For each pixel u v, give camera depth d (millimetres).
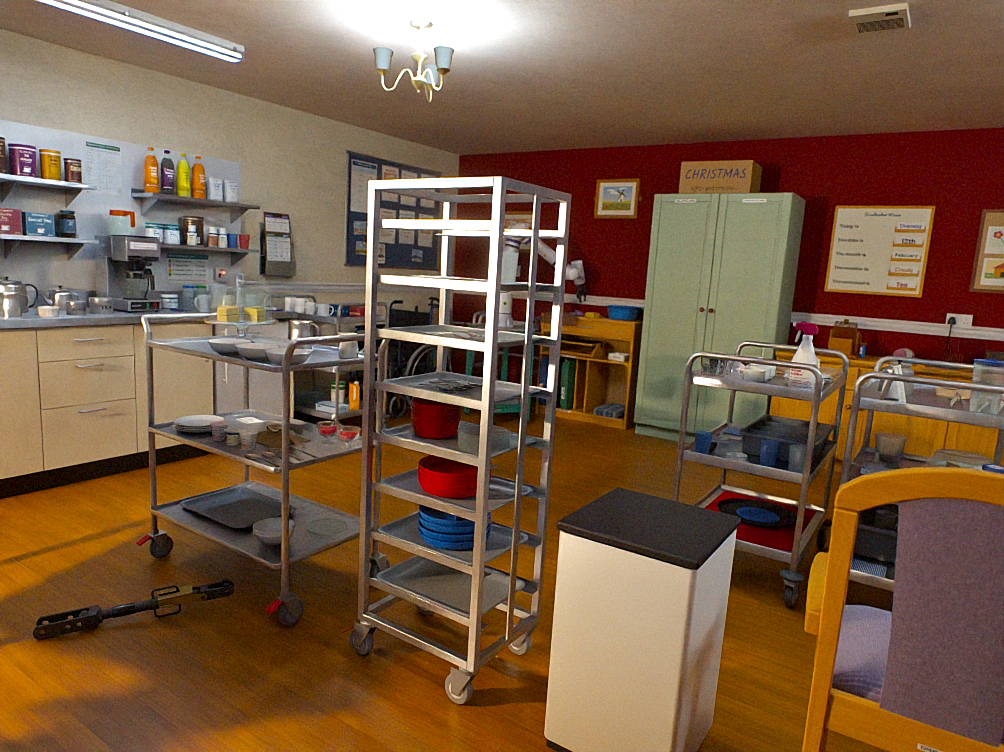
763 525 2961
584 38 3162
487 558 2014
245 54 3721
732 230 4866
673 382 5232
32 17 3284
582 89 4050
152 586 2560
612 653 1664
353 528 2672
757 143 5164
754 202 4766
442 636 2336
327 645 2240
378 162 5822
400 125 5436
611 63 3515
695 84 3804
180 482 3724
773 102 4081
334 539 2557
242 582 2635
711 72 3565
